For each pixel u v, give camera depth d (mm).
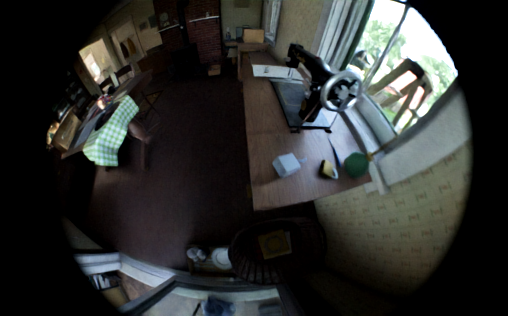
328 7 262
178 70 1768
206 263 660
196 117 1383
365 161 264
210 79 1899
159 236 696
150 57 1563
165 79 1999
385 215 271
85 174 681
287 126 385
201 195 947
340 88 207
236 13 1499
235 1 1198
